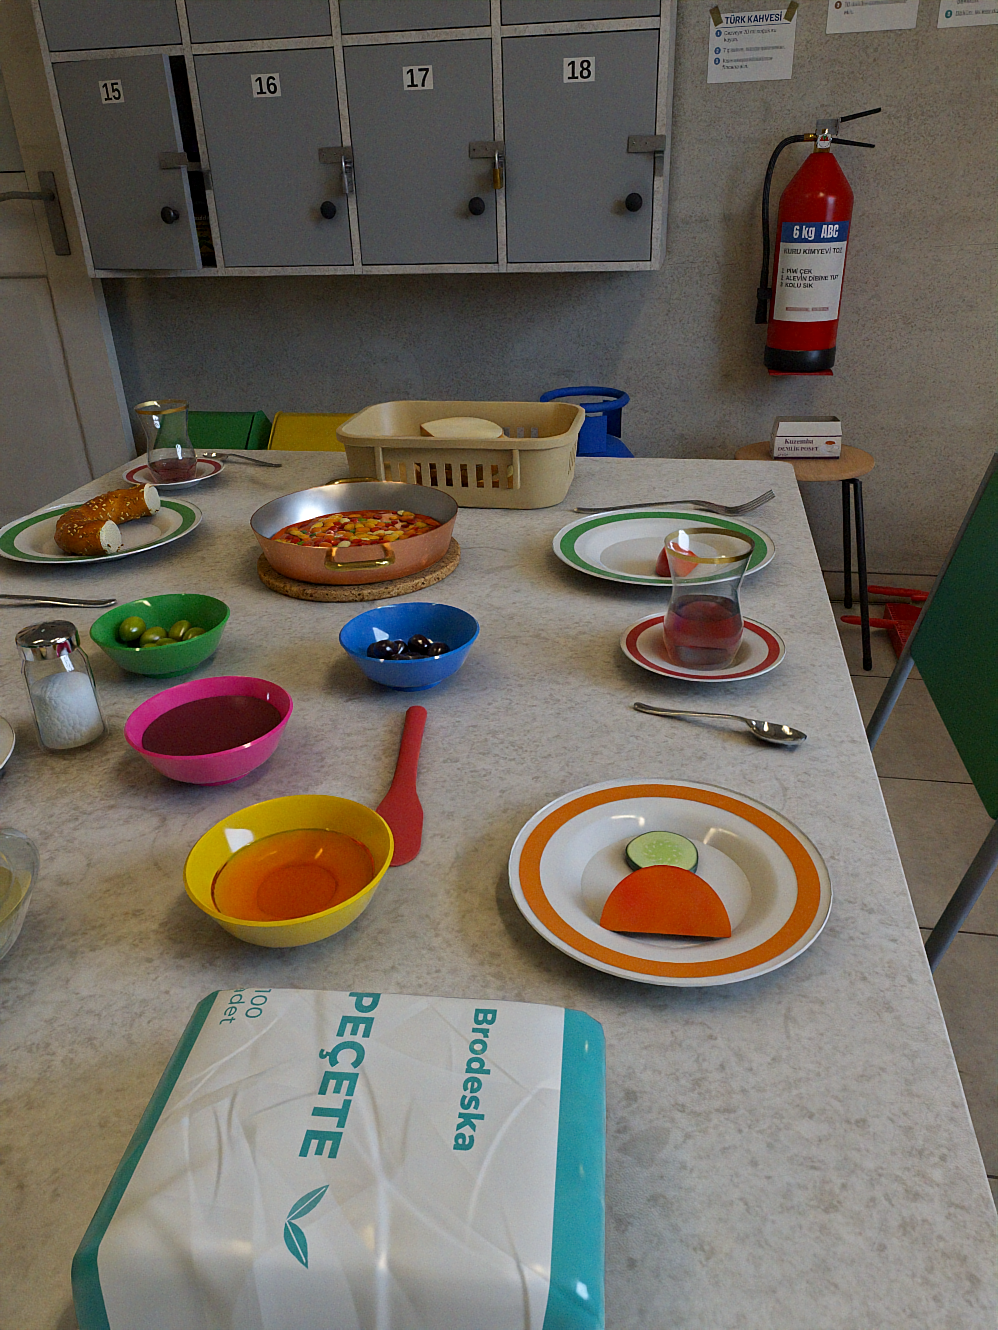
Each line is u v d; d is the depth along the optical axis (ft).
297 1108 0.954
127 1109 1.201
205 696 1.961
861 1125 1.151
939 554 8.189
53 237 7.669
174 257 6.917
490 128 6.338
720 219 7.332
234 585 2.719
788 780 1.791
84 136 6.794
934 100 6.747
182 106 7.641
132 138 6.641
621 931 1.431
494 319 7.975
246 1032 1.043
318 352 8.375
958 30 6.544
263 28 6.314
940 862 5.346
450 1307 0.806
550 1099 0.961
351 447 3.246
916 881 5.213
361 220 6.748
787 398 7.837
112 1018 1.331
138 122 6.568
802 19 6.674
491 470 3.365
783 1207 1.064
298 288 8.154
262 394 8.644
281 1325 0.825
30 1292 1.006
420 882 1.566
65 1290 1.007
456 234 6.676
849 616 7.757
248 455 3.967
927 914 4.985
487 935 1.453
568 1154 0.911
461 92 6.273
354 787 1.812
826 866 1.486
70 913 1.524
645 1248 1.028
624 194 6.371
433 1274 0.810
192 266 6.887
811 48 6.740
